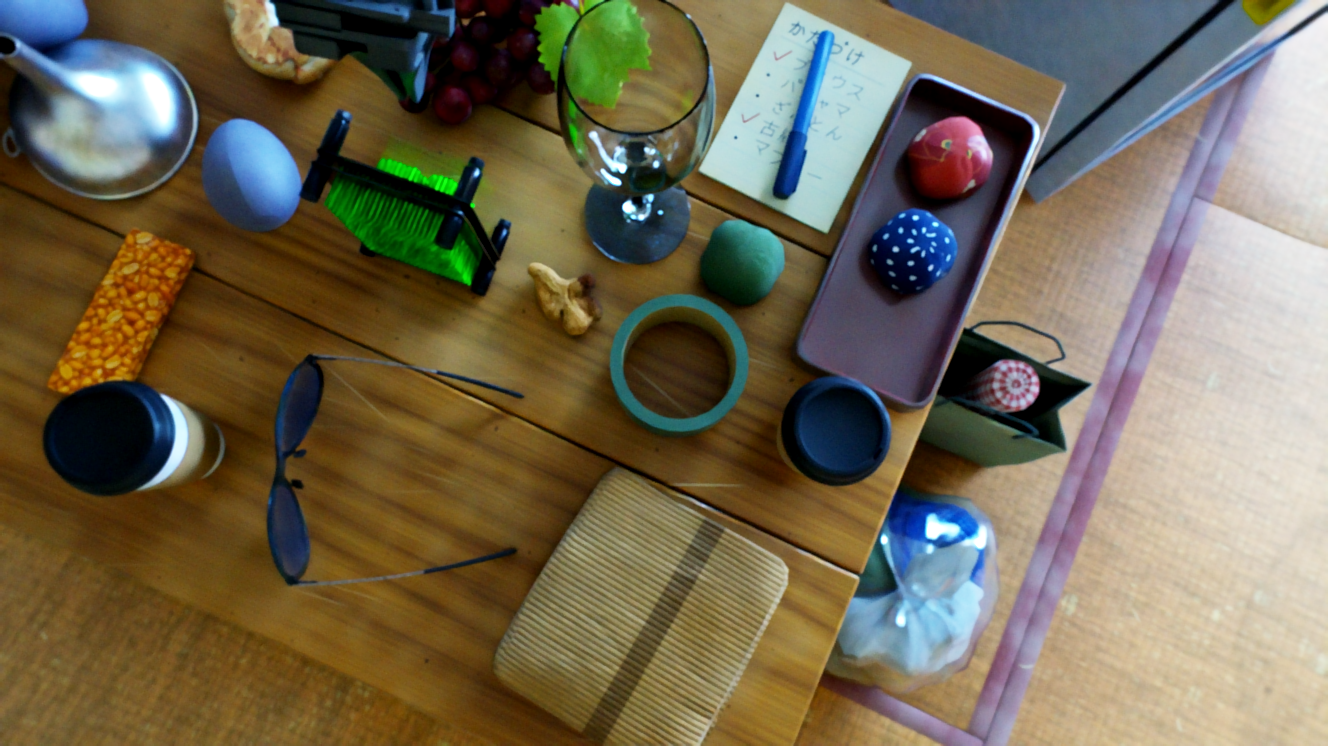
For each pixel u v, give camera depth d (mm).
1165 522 1360
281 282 655
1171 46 1049
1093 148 1226
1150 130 1455
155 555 623
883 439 545
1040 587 1338
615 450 646
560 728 616
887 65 695
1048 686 1317
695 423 601
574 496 640
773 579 602
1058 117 1253
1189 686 1325
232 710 1270
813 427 548
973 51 703
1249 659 1335
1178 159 1449
